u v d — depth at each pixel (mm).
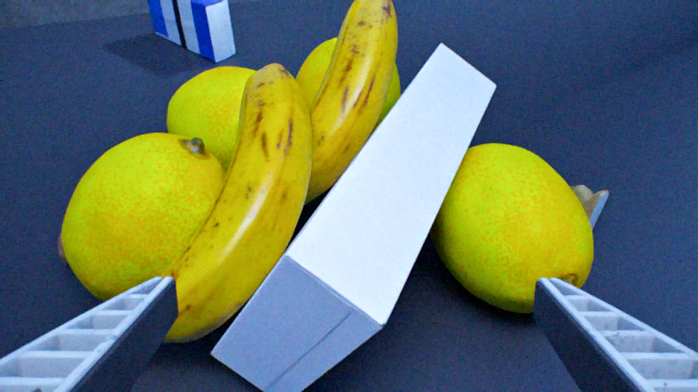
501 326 260
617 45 524
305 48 524
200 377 240
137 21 584
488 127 405
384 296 173
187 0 481
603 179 353
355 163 203
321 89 282
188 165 234
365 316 167
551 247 224
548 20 578
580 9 604
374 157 210
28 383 89
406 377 239
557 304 122
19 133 404
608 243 305
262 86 255
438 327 260
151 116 422
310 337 187
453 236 246
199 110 311
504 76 473
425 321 263
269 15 596
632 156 374
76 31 563
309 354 194
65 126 411
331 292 166
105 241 224
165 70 487
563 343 118
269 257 212
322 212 182
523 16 588
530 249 225
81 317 113
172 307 134
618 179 353
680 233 311
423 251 301
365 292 171
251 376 223
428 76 265
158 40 542
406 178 212
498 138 393
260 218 207
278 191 213
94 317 116
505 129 403
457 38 541
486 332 258
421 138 232
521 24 569
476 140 391
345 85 274
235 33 555
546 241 225
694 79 466
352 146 277
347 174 198
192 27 496
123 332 108
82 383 90
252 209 207
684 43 527
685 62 493
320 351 190
